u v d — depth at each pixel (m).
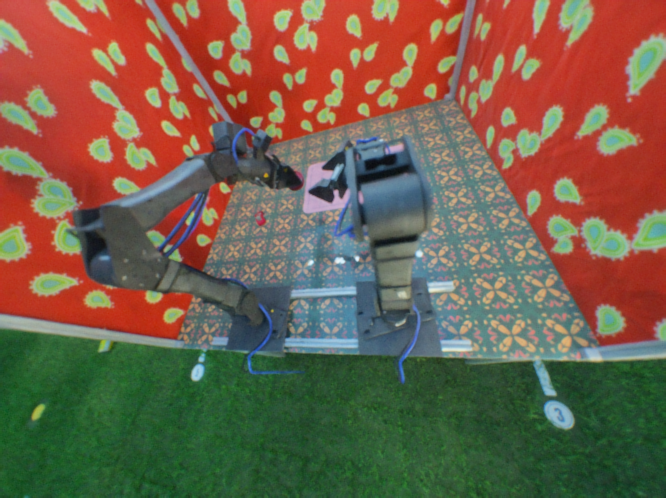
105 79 0.582
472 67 0.757
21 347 2.090
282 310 0.605
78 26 0.535
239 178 0.514
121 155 0.602
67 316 0.464
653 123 0.293
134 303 0.593
